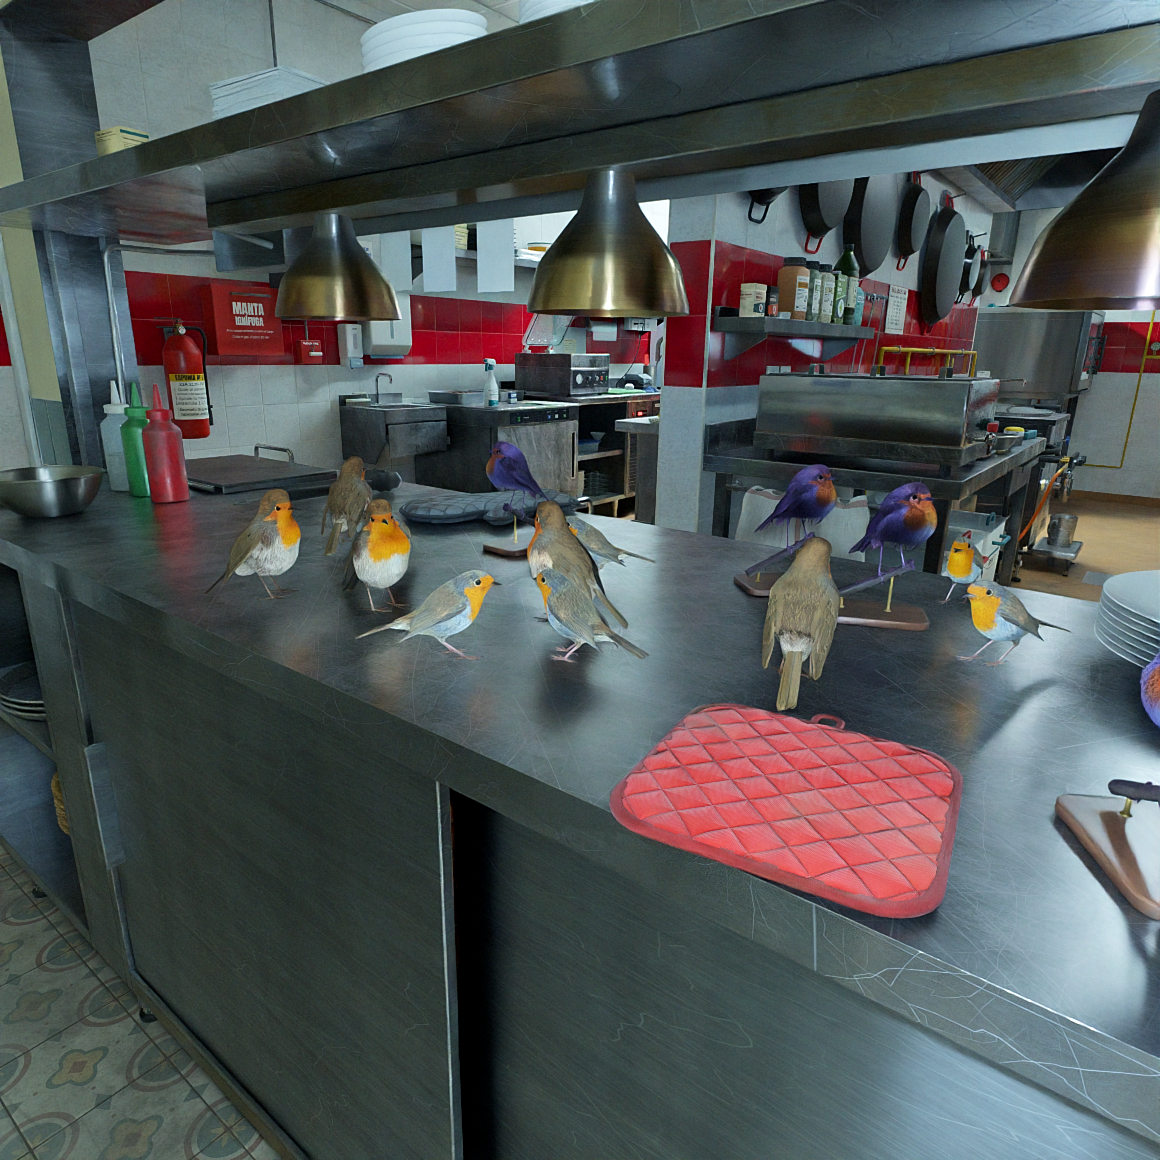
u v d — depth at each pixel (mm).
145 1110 1216
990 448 1904
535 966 660
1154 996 339
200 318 3621
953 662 707
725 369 2312
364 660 688
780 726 555
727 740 533
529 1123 716
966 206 4086
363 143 820
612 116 711
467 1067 762
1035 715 604
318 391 4183
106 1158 1143
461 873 697
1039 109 557
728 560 1041
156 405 1323
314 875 784
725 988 534
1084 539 5186
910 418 1939
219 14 3443
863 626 796
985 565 2773
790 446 2147
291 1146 964
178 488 1353
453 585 676
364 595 868
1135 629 691
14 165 1510
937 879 398
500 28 4261
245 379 3847
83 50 1523
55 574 983
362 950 756
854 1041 478
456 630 683
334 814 732
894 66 576
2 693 1386
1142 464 6386
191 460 1727
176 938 1081
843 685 653
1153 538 5250
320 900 787
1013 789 500
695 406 2265
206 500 1379
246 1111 1034
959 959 358
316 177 990
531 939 655
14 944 1545
